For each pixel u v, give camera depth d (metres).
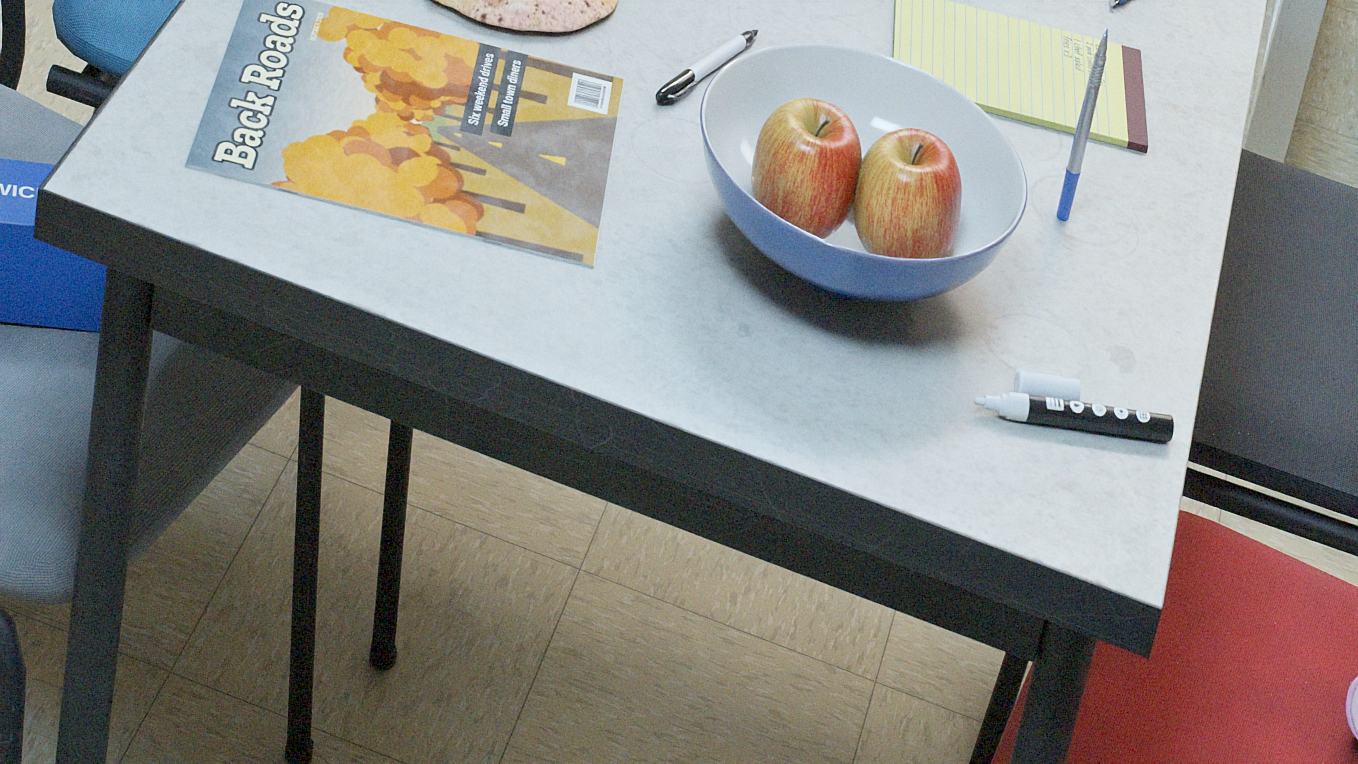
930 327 2.206
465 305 2.104
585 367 2.082
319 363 2.148
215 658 2.948
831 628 3.178
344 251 2.119
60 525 2.329
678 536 3.234
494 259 2.151
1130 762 2.380
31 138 2.668
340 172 2.184
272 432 3.215
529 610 3.097
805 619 3.180
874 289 2.129
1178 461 2.151
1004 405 2.135
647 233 2.215
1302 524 2.758
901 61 2.308
